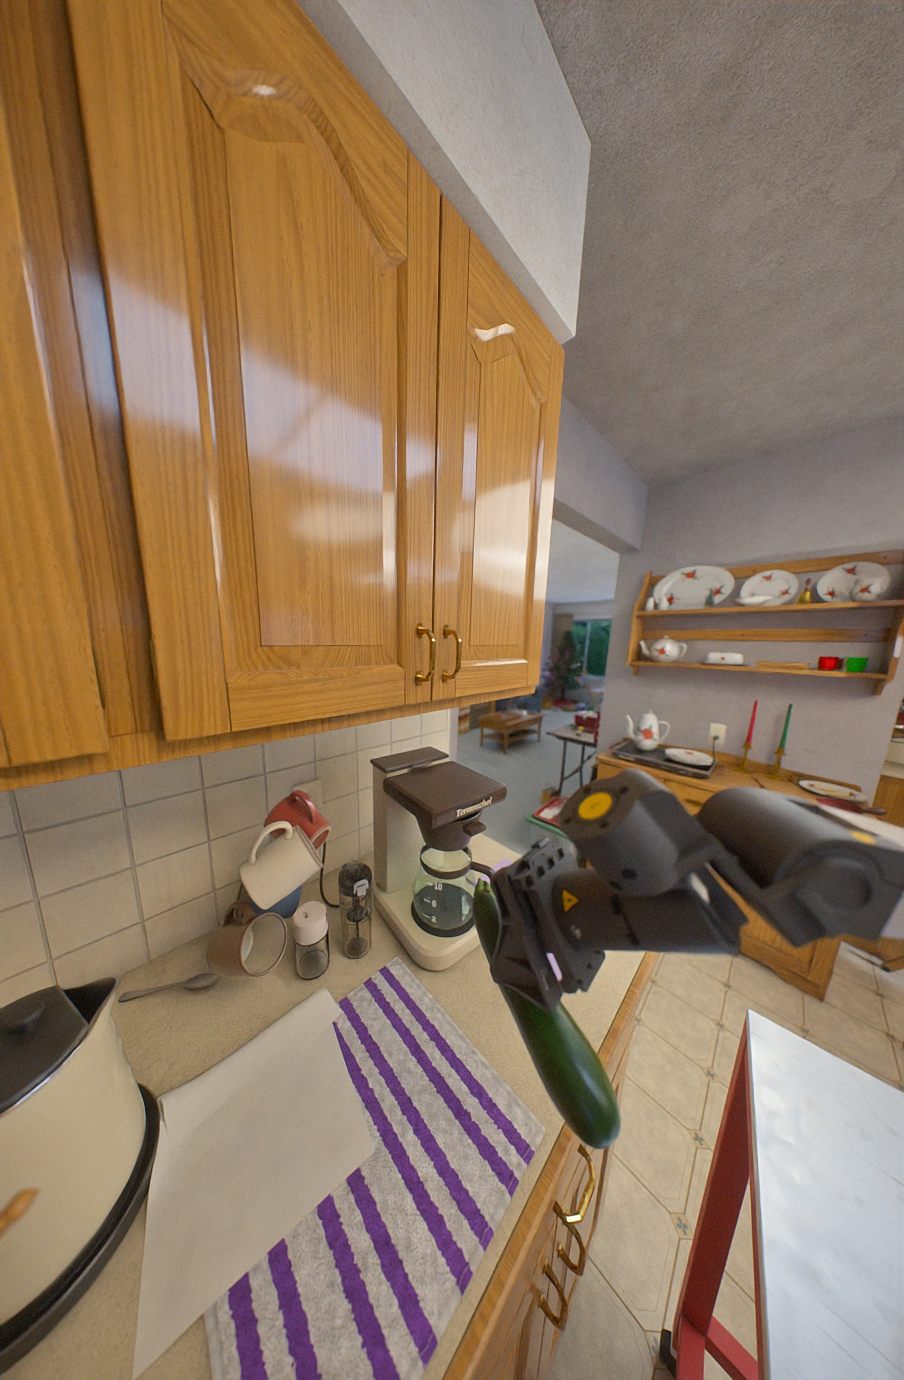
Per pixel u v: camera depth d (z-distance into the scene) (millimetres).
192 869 634
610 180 671
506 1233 335
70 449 269
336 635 430
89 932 545
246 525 346
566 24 502
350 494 415
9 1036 307
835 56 525
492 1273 314
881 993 1450
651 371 1141
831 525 1507
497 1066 466
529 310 586
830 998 1426
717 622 1830
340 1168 371
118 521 294
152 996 549
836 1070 474
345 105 348
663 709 2061
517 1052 482
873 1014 1367
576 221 624
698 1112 1073
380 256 402
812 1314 301
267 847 497
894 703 1434
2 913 478
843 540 1487
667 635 1993
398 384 443
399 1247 324
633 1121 1050
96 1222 314
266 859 479
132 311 267
